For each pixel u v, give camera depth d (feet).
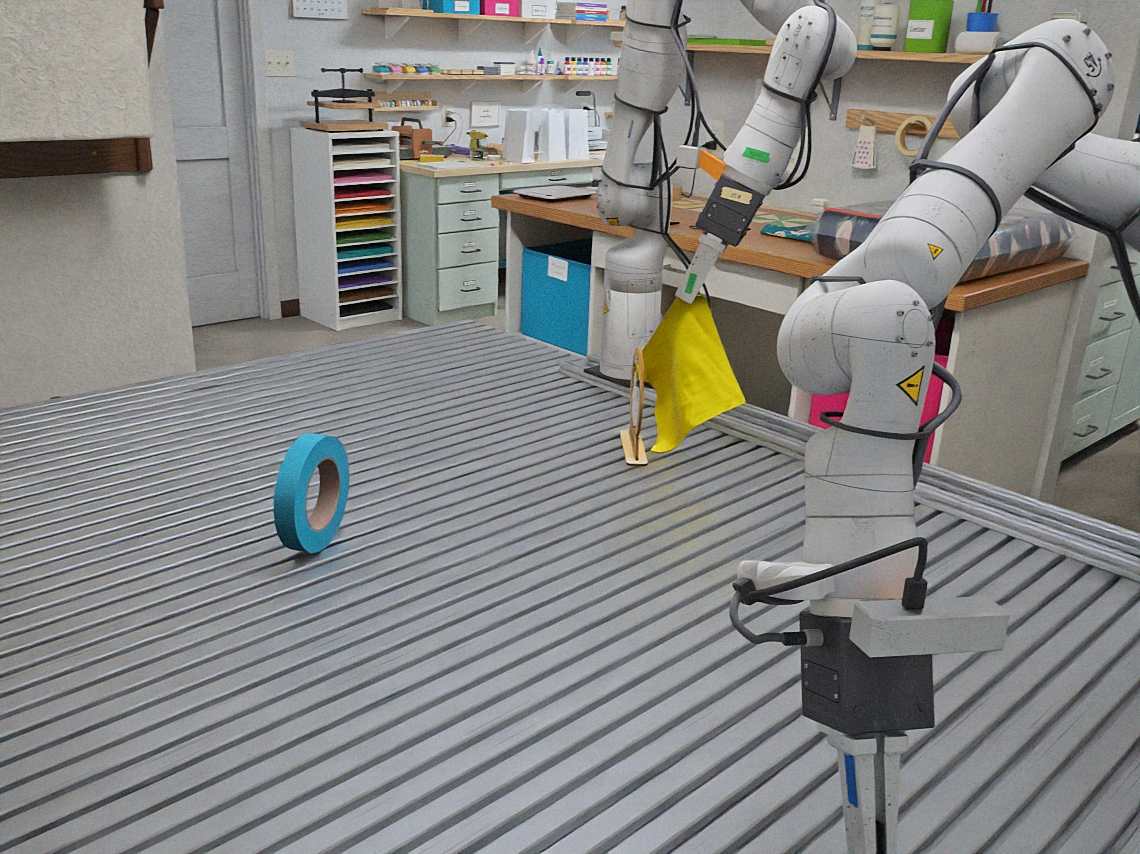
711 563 3.716
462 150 17.425
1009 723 2.891
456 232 16.338
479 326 6.623
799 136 4.130
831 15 3.885
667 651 3.169
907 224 2.326
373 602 3.376
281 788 2.538
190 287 15.827
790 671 3.092
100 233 7.511
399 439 4.749
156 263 7.852
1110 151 2.890
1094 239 8.146
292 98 15.875
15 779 2.536
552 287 10.351
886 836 2.164
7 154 6.900
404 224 16.610
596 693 2.952
